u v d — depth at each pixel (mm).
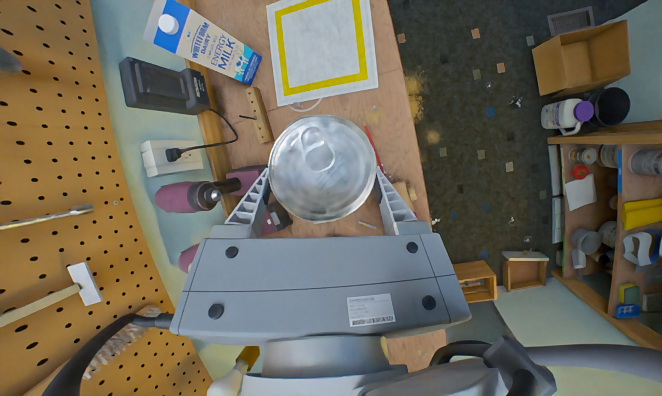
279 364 69
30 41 209
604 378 637
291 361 68
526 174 1185
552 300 1077
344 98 488
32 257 186
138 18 374
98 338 54
